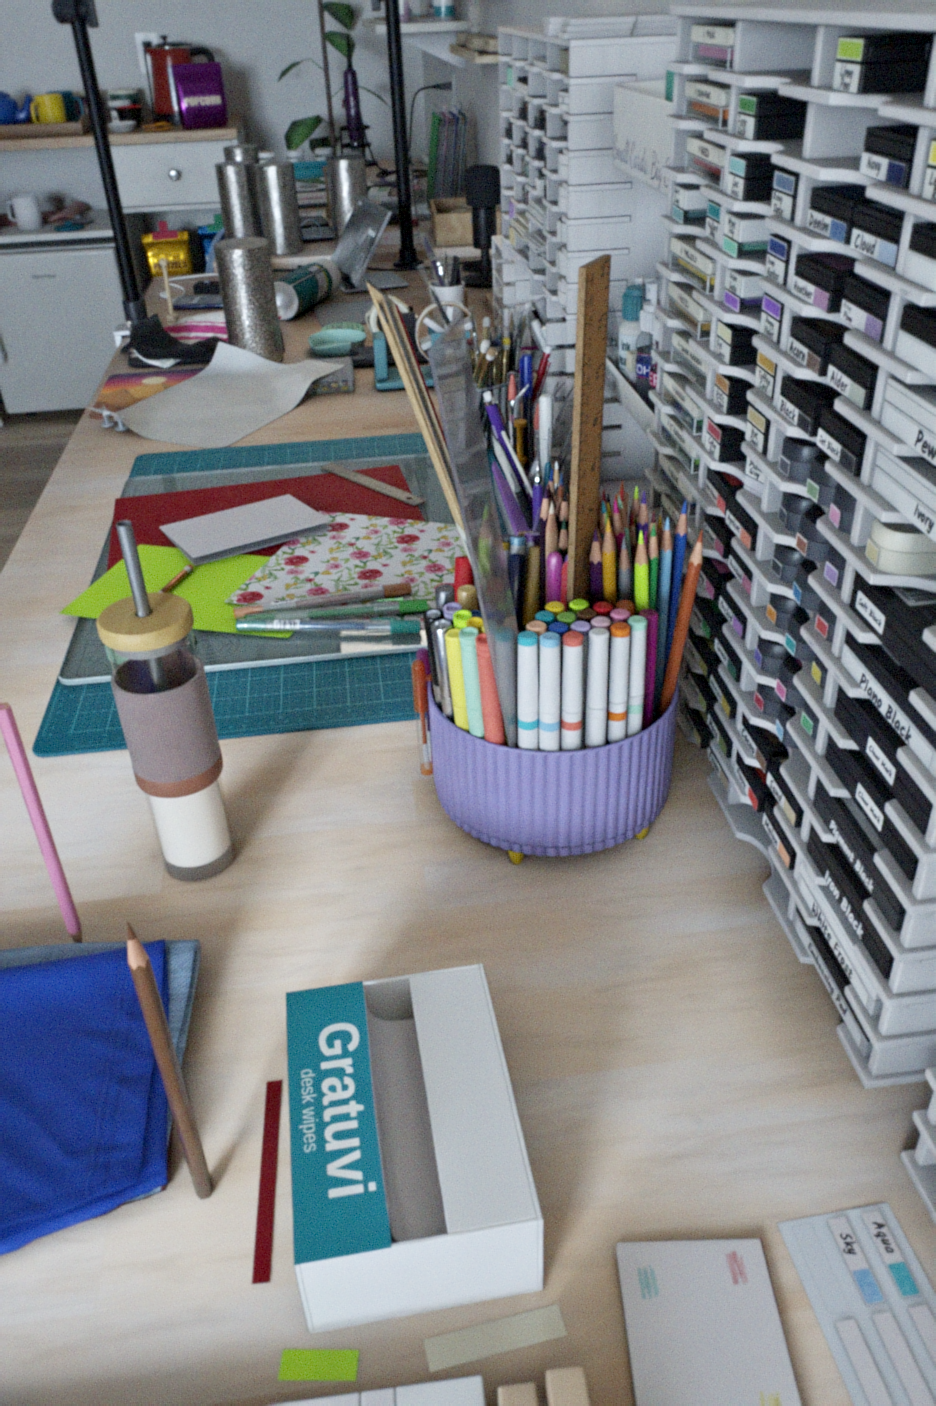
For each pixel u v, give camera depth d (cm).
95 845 69.7
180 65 326.8
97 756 77.9
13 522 302.3
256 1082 54.1
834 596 51.0
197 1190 48.6
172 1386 42.4
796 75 53.9
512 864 66.9
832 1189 48.4
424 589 95.9
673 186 69.5
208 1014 57.8
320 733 79.4
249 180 215.9
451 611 61.0
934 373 40.6
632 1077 53.6
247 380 151.5
